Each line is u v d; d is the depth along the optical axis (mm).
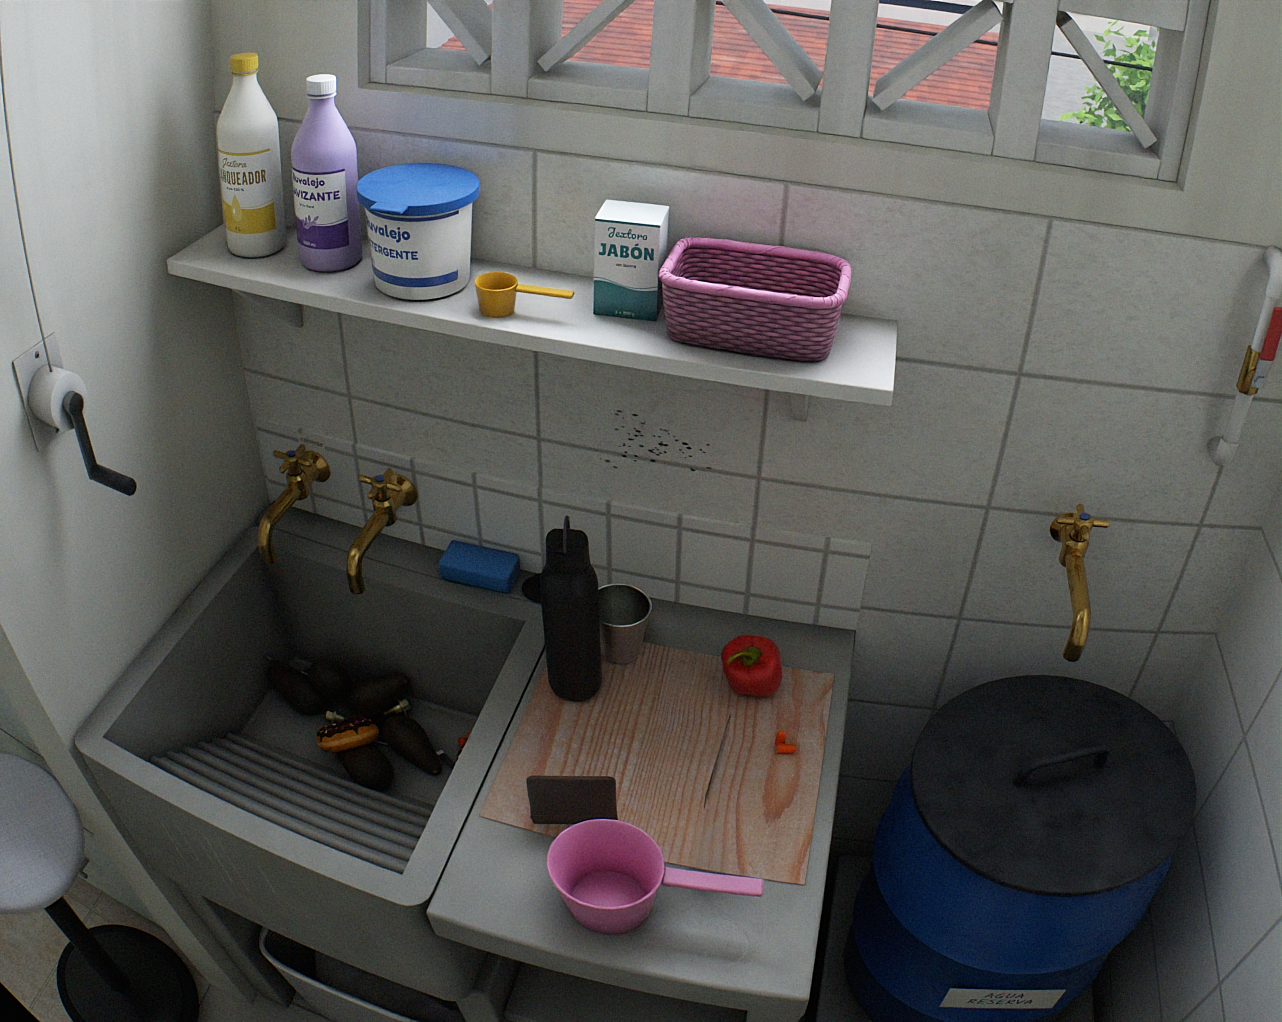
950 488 1235
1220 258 1092
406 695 1371
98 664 937
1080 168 1115
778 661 1173
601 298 1095
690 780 1039
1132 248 1101
